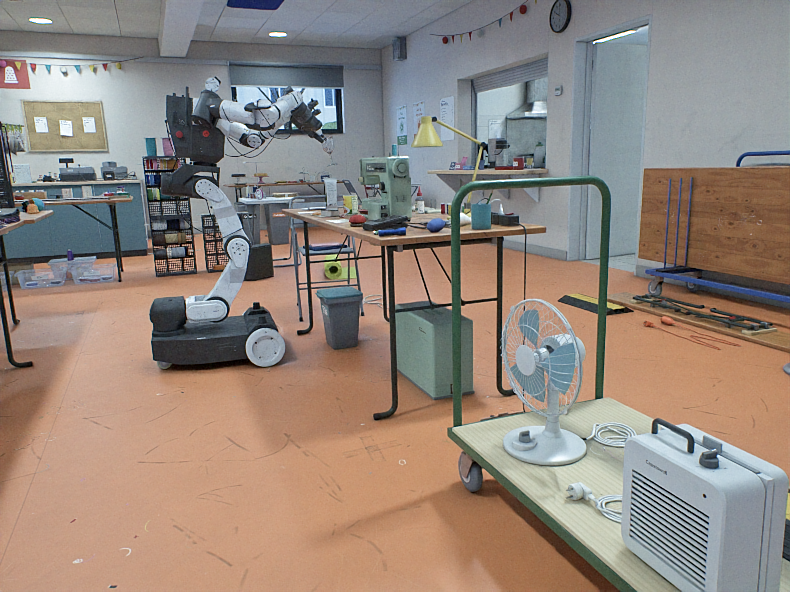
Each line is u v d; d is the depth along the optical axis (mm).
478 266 6105
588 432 1856
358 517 1836
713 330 3640
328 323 3493
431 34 8489
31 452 2341
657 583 1202
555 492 1530
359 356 3362
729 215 4135
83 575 1623
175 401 2796
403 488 1990
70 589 1573
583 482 1574
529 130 9338
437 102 8645
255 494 1983
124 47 9063
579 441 1756
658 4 4883
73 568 1654
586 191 6175
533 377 1664
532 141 9391
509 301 4560
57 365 3374
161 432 2473
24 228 7034
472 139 2734
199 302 3257
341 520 1824
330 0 7305
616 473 1614
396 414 2573
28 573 1642
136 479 2107
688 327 3743
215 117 2961
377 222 2468
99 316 4474
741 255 4080
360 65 10321
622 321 3919
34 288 5627
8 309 4794
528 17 6474
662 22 4862
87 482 2100
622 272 5562
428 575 1573
